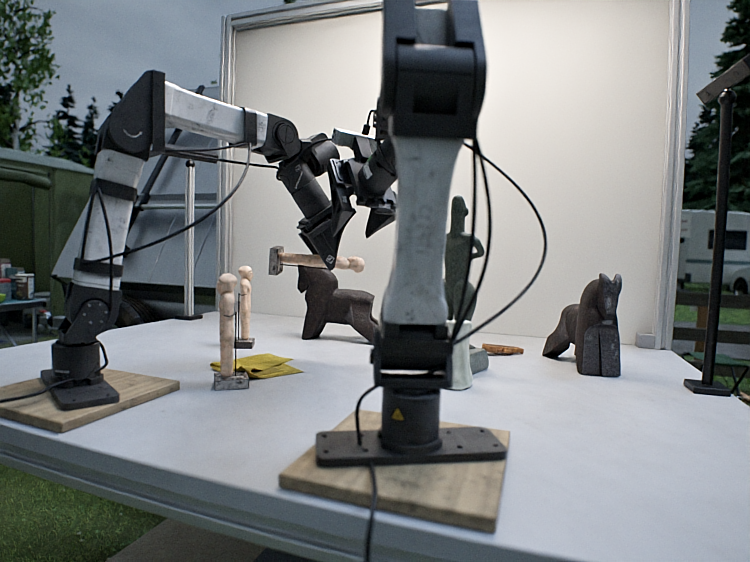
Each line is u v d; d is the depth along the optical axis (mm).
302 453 516
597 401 732
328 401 697
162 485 469
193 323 1337
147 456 490
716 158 17479
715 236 780
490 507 388
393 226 1416
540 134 1265
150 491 488
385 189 768
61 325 669
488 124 1308
